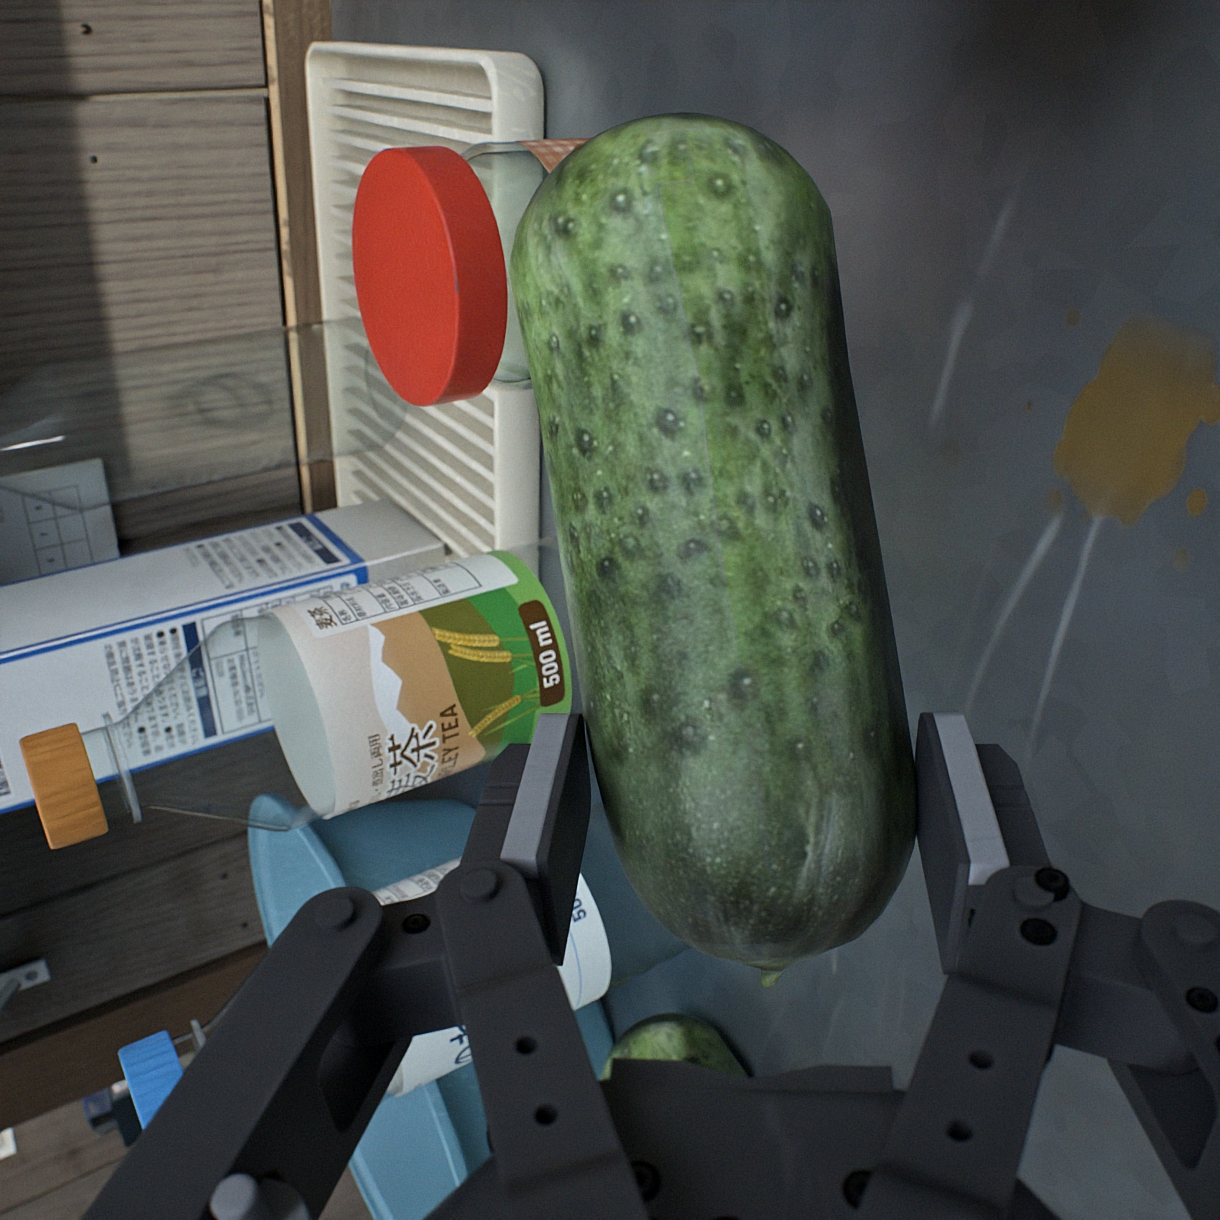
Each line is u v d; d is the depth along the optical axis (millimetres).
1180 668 217
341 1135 128
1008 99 218
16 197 465
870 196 256
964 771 153
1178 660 217
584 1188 93
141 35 465
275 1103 113
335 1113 132
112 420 535
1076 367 221
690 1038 403
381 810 560
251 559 477
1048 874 130
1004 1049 105
